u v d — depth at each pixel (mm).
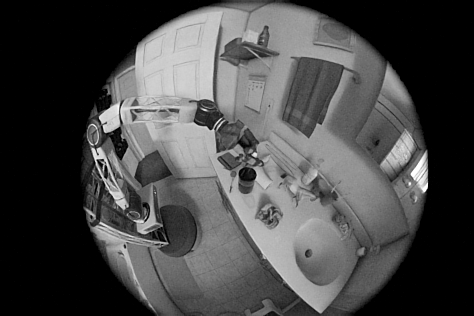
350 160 368
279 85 538
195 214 1082
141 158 1393
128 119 110
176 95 534
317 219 451
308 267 361
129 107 88
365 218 313
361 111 226
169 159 1029
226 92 958
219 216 1137
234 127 300
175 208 806
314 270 341
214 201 1254
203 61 384
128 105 83
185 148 987
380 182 228
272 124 773
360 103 210
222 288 556
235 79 871
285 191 537
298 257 410
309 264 375
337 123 364
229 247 913
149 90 357
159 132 720
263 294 552
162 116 616
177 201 1124
